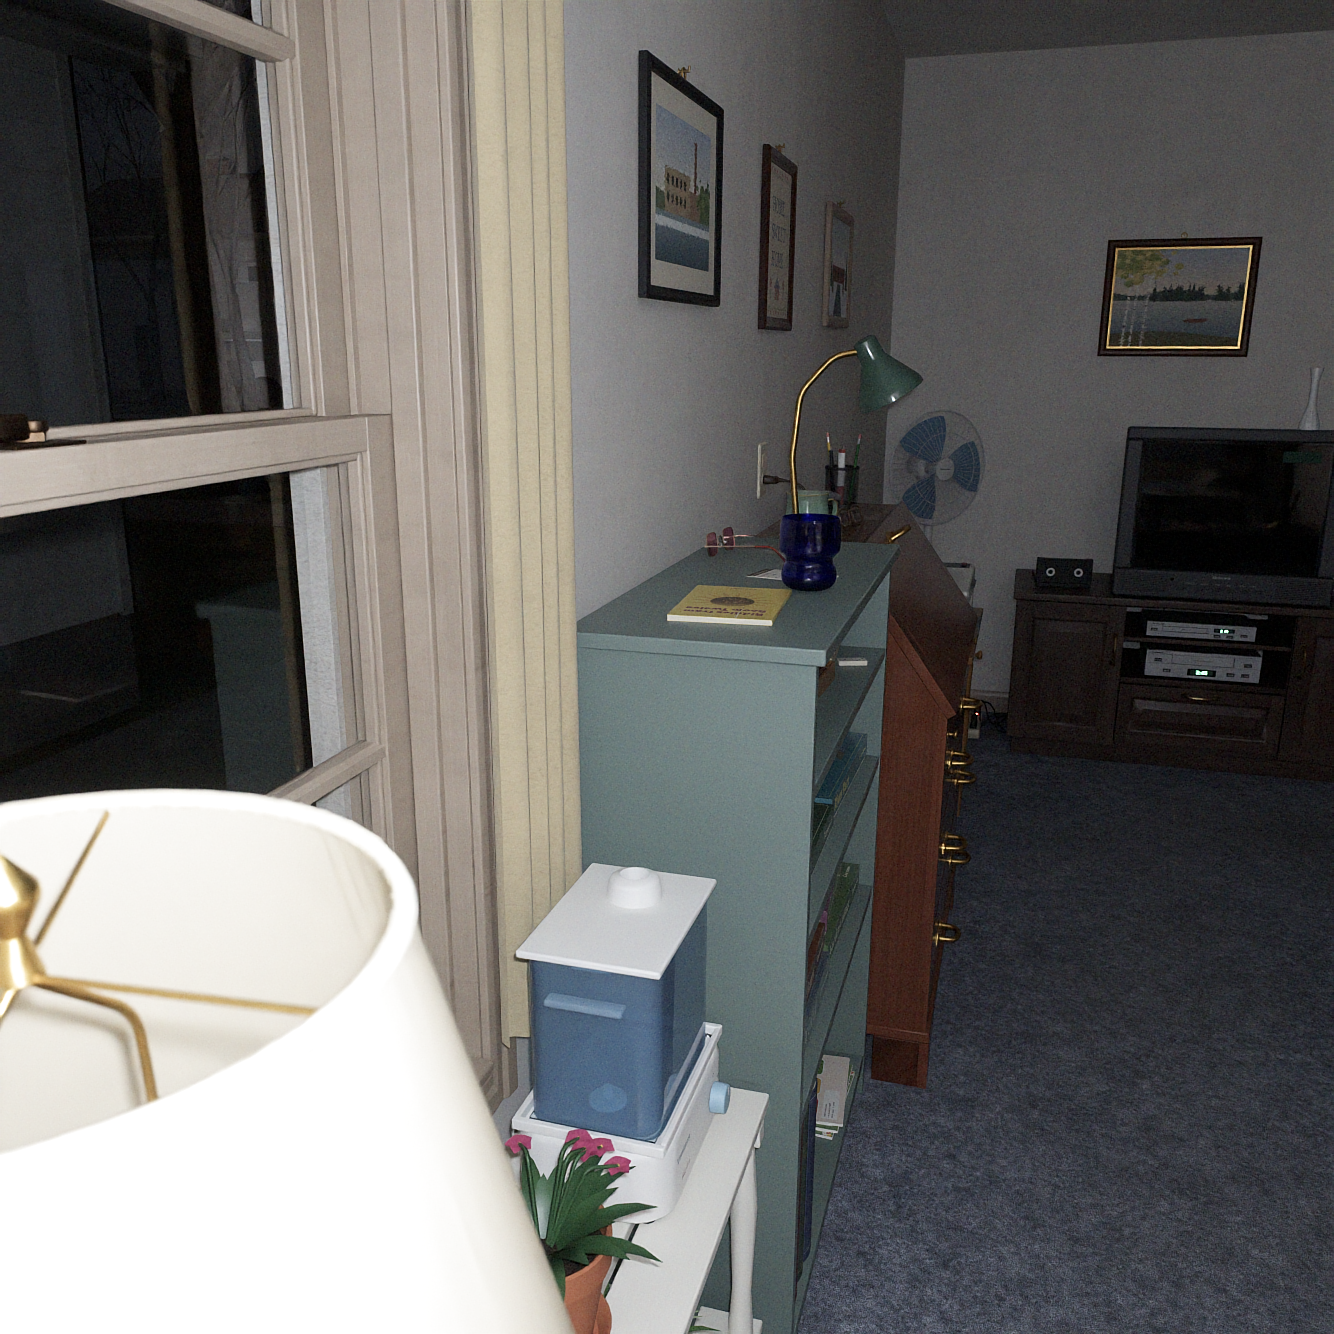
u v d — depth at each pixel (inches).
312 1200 12.17
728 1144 51.68
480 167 42.35
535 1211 40.82
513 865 49.68
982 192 168.48
